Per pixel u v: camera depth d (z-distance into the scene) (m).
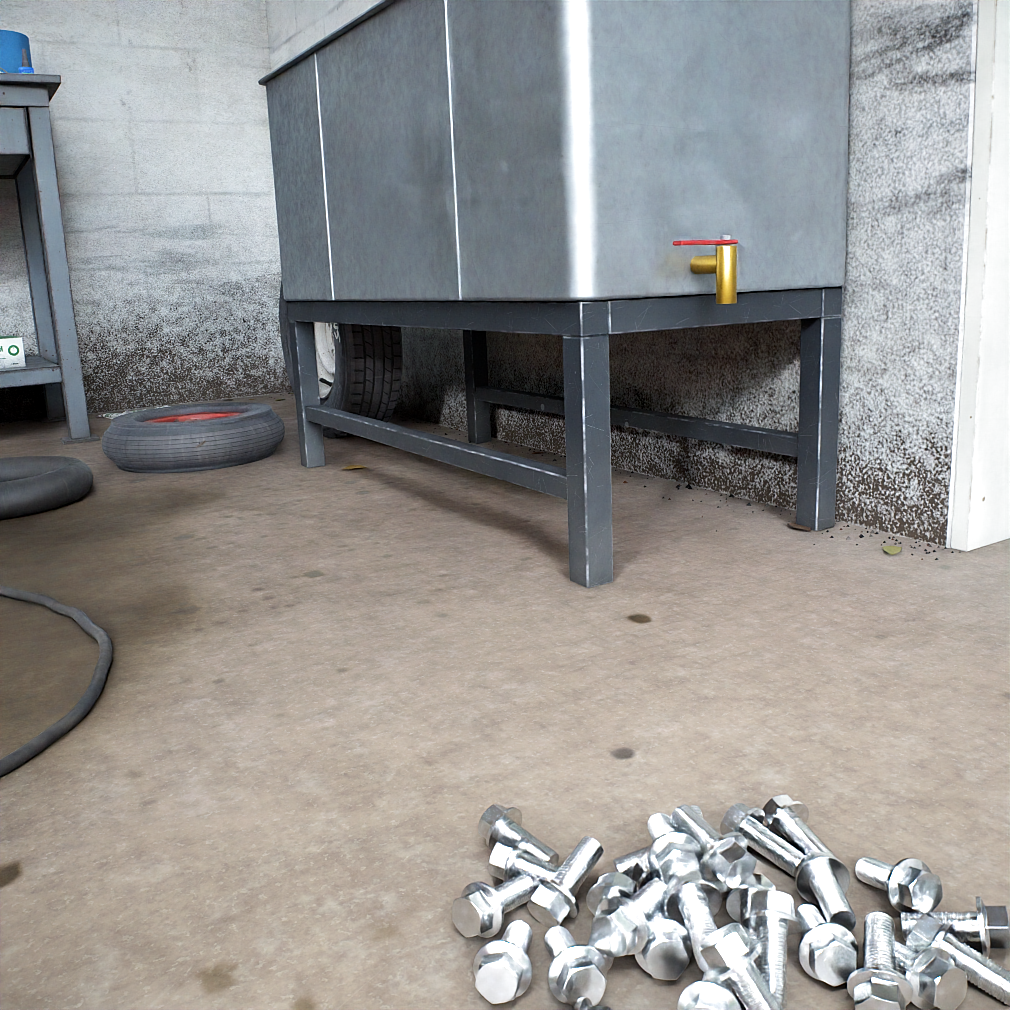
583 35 1.012
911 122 1.200
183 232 3.094
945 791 0.679
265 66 3.134
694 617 1.046
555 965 0.492
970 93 1.126
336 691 0.897
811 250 1.240
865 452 1.345
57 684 0.935
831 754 0.741
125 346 3.063
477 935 0.554
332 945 0.549
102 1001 0.509
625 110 1.053
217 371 3.230
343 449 2.182
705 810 0.673
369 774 0.743
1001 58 1.100
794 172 1.201
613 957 0.518
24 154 2.273
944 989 0.465
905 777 0.701
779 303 1.240
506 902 0.559
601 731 0.797
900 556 1.226
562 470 1.205
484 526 1.463
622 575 1.201
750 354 1.505
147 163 3.000
